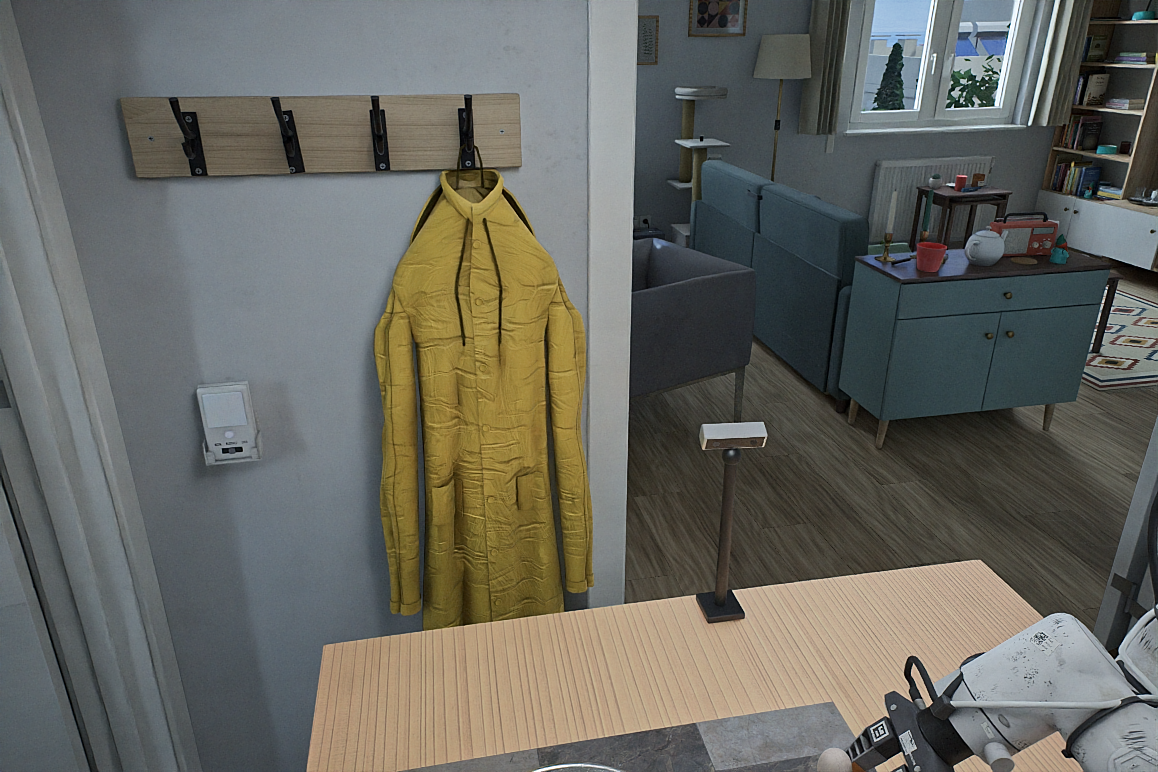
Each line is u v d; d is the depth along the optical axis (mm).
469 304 1303
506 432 1383
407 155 1266
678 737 1053
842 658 1188
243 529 1469
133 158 1191
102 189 1215
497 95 1261
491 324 1312
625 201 1372
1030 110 6272
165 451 1385
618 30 1267
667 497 3133
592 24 1256
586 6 1257
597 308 1435
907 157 6206
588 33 1265
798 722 1076
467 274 1282
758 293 4466
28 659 1333
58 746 1407
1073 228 6226
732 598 1291
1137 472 3315
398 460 1368
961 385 3382
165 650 1481
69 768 1428
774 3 5570
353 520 1508
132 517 1370
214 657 1557
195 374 1346
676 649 1203
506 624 1254
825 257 3741
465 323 1314
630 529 2935
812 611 1282
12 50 1097
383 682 1145
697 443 3538
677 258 3678
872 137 6086
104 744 1484
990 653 727
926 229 3382
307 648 1593
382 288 1356
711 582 2657
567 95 1301
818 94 5650
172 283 1285
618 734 1061
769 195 4241
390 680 1149
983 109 6254
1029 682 687
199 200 1247
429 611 1513
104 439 1283
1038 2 6027
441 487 1394
